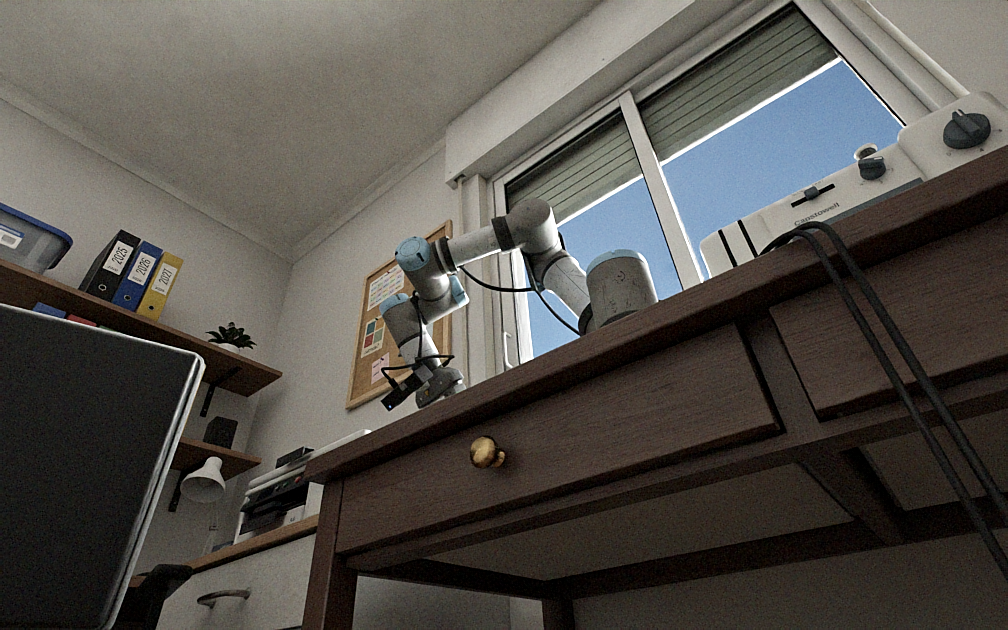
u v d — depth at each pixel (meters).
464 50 2.008
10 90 2.020
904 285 0.371
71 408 0.737
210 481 1.743
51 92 2.052
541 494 0.493
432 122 2.252
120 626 1.604
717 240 0.778
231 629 0.945
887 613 0.717
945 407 0.286
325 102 2.150
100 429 0.747
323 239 2.706
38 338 0.750
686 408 0.433
